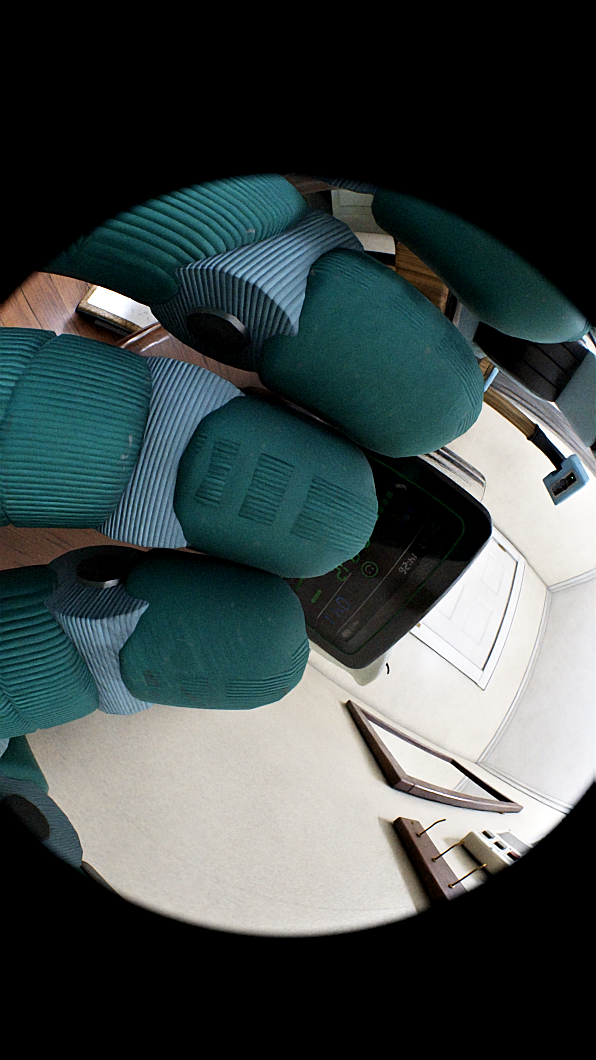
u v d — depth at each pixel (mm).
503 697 799
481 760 634
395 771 227
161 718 132
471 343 110
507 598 1034
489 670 883
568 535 615
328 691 725
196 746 129
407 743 507
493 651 920
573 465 135
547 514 724
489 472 966
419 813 125
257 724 232
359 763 258
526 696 681
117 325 213
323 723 375
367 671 110
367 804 140
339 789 162
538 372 55
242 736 187
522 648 886
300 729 290
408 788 189
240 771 129
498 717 751
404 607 51
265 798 107
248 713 246
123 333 263
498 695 816
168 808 54
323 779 174
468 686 896
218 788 96
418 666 997
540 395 72
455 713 849
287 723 286
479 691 865
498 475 921
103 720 83
